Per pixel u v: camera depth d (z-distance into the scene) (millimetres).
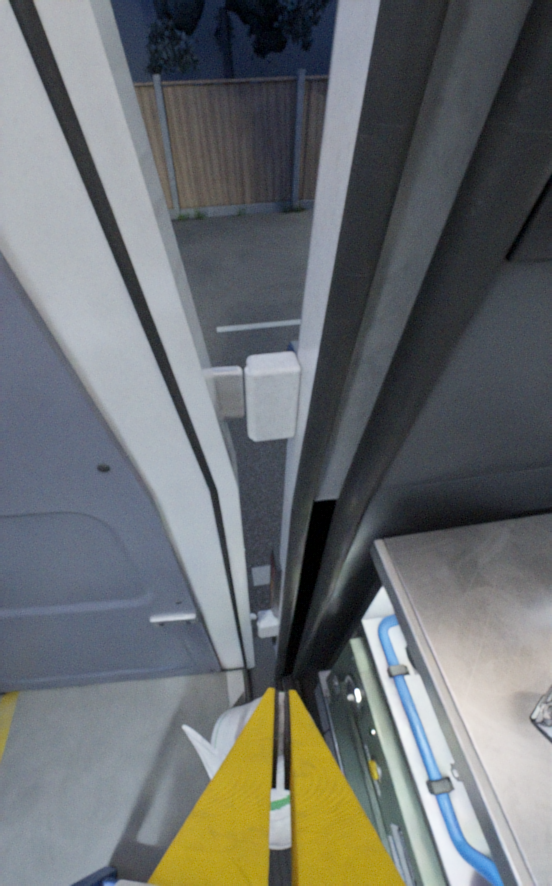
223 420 395
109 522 440
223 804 88
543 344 261
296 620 735
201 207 6879
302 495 369
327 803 90
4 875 866
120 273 238
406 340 222
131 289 245
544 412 335
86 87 176
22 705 1102
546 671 324
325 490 398
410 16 112
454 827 426
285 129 6263
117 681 1077
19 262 231
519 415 333
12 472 361
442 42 127
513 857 248
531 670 325
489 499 475
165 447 368
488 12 123
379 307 214
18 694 1122
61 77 173
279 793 203
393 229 178
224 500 445
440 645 341
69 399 300
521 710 305
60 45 166
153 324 267
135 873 862
